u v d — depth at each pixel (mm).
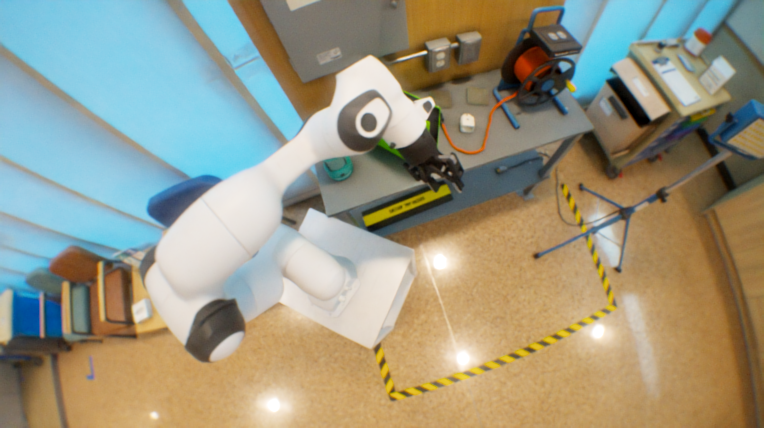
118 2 485
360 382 1581
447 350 1571
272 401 1604
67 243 1364
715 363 1118
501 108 1088
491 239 1733
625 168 1715
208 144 1192
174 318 329
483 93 1111
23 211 910
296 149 492
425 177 628
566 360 1424
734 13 850
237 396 1638
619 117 1222
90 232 1386
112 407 1695
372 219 1554
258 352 1720
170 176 1278
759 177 1071
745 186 1169
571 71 860
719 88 893
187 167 1272
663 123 1054
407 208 1544
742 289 1138
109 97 736
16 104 504
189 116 1000
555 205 1729
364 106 419
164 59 730
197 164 1284
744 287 1090
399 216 1544
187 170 1292
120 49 614
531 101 1080
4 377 1716
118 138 915
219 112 1048
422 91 1167
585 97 1741
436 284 1703
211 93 946
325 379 1613
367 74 436
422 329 1632
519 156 1558
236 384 1667
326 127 444
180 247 296
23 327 1290
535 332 1515
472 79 1154
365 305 963
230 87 958
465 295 1655
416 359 1581
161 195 1174
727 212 1211
